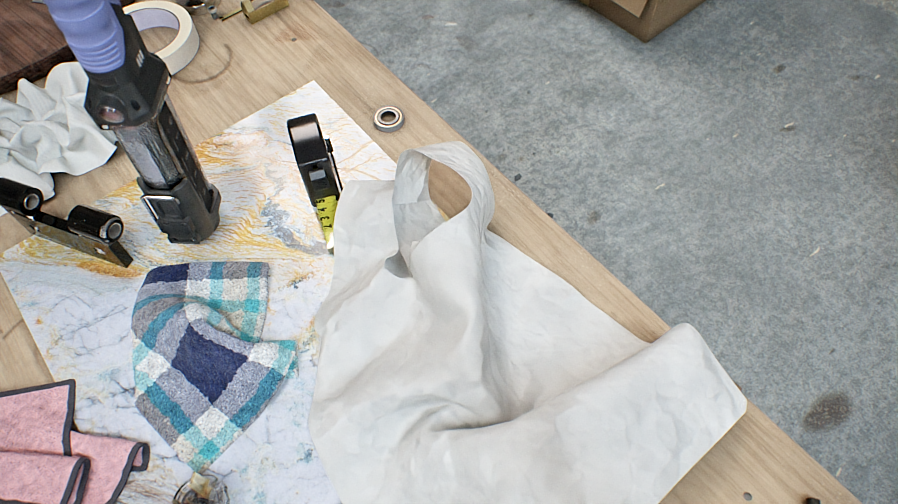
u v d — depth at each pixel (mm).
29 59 706
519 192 619
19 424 505
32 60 705
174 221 546
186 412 513
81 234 548
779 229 1575
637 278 1519
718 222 1592
